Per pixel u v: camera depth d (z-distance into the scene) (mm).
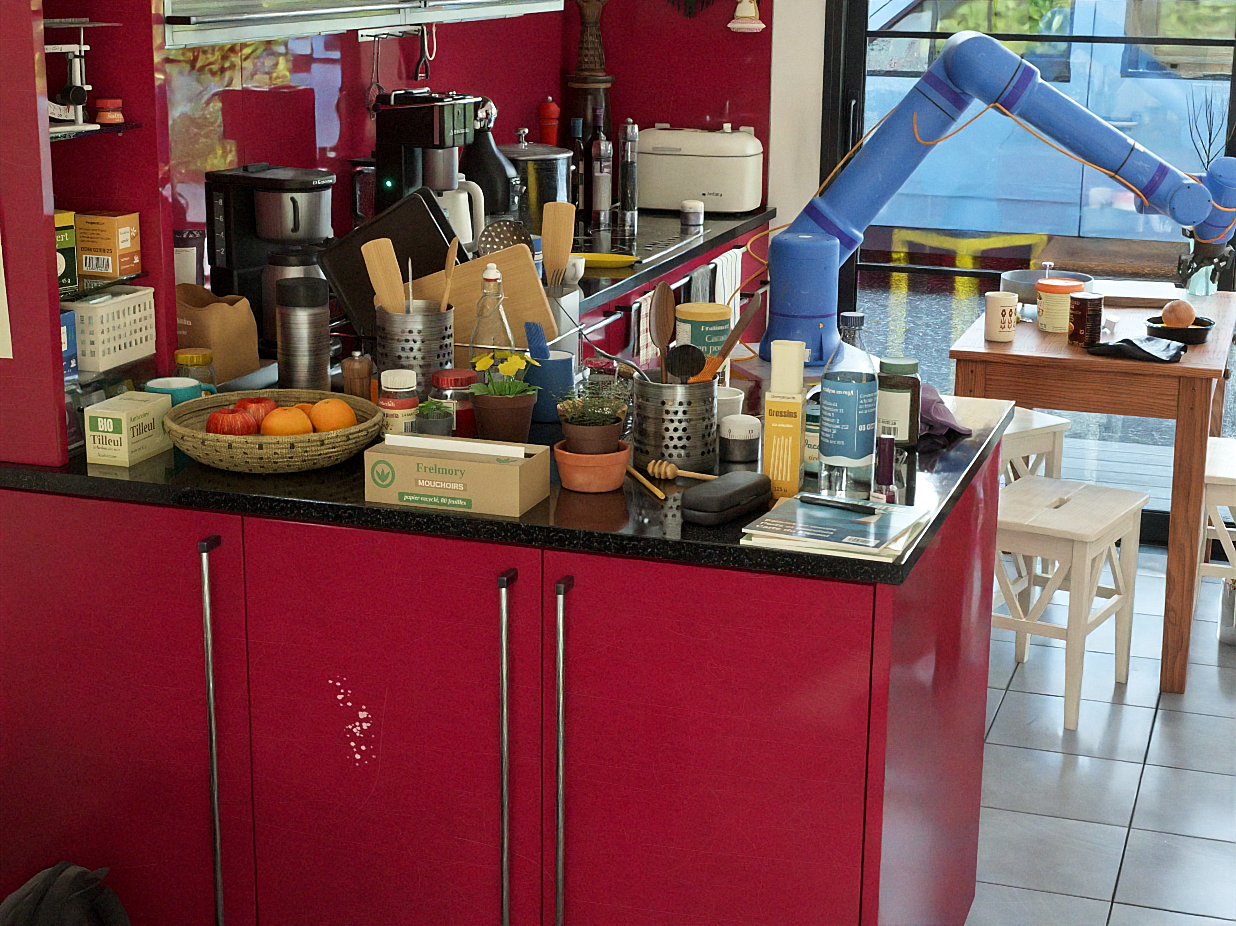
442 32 4988
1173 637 4635
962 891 3494
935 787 3087
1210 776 4206
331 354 3702
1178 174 4635
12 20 2812
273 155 4234
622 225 5438
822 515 2693
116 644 3001
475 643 2805
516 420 3067
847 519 2676
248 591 2905
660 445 2960
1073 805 4059
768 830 2726
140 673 2999
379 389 3256
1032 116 4606
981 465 3134
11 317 2927
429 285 3429
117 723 3034
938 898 3226
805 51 5739
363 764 2910
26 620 3044
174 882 3069
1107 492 4637
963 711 3302
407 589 2820
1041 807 4048
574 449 2857
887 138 4762
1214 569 4866
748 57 5790
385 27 4675
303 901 3000
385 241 3229
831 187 4830
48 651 3045
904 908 2909
